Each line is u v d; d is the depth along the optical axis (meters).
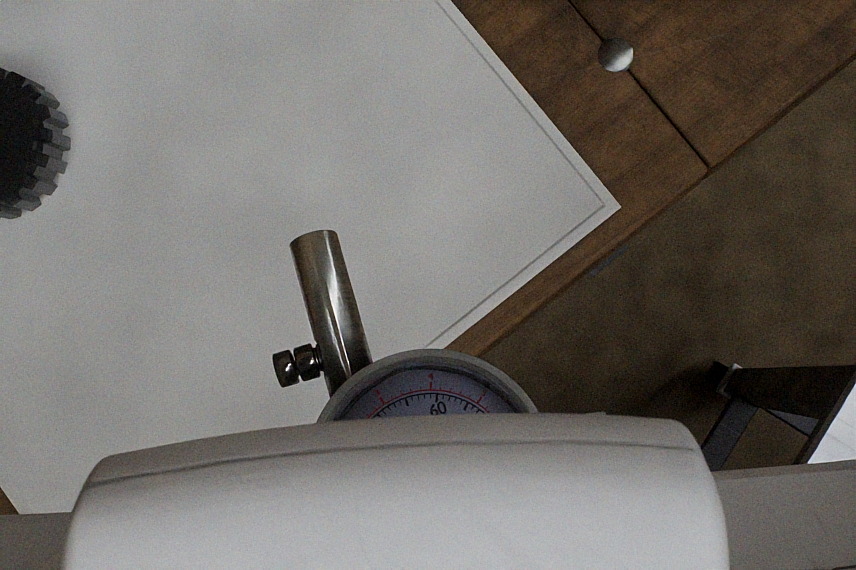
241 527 0.116
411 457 0.119
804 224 1.456
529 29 0.599
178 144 0.615
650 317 1.473
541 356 1.487
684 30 0.590
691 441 0.123
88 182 0.620
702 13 0.590
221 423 0.605
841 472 0.244
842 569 0.215
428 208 0.598
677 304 1.470
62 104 0.624
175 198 0.614
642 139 0.590
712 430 1.267
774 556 0.220
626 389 1.473
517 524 0.115
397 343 0.597
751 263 1.462
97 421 0.613
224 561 0.115
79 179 0.621
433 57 0.602
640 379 1.471
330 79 0.607
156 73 0.619
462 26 0.601
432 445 0.121
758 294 1.459
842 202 1.452
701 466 0.119
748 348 1.457
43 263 0.621
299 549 0.115
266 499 0.117
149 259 0.614
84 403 0.614
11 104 0.593
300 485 0.117
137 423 0.611
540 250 0.591
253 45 0.613
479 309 0.593
